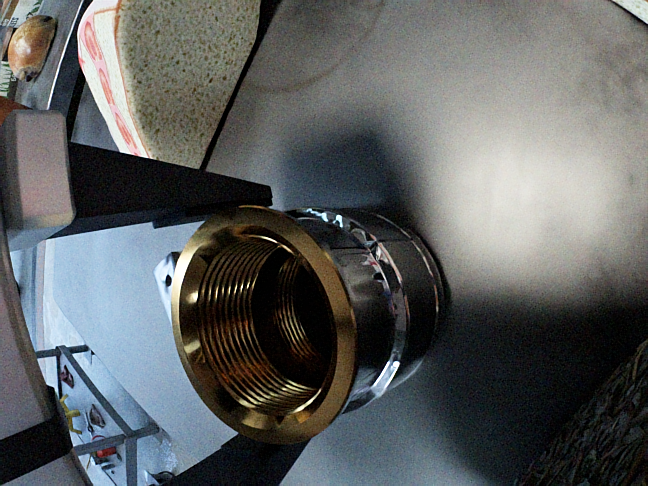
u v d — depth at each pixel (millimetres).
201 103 149
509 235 102
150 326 192
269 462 84
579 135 90
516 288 100
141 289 196
